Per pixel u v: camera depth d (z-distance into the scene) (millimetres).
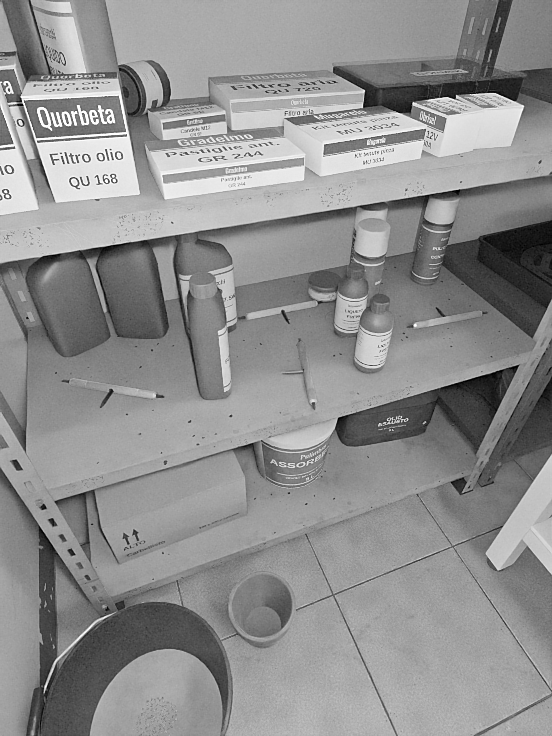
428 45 921
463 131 604
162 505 952
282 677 975
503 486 1320
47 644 961
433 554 1176
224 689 813
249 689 959
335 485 1176
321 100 699
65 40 491
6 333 989
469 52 952
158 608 841
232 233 1028
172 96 818
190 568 1020
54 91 443
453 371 901
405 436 1274
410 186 587
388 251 1224
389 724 919
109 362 909
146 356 923
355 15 840
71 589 1101
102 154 479
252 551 1074
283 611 1025
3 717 701
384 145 572
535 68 1037
